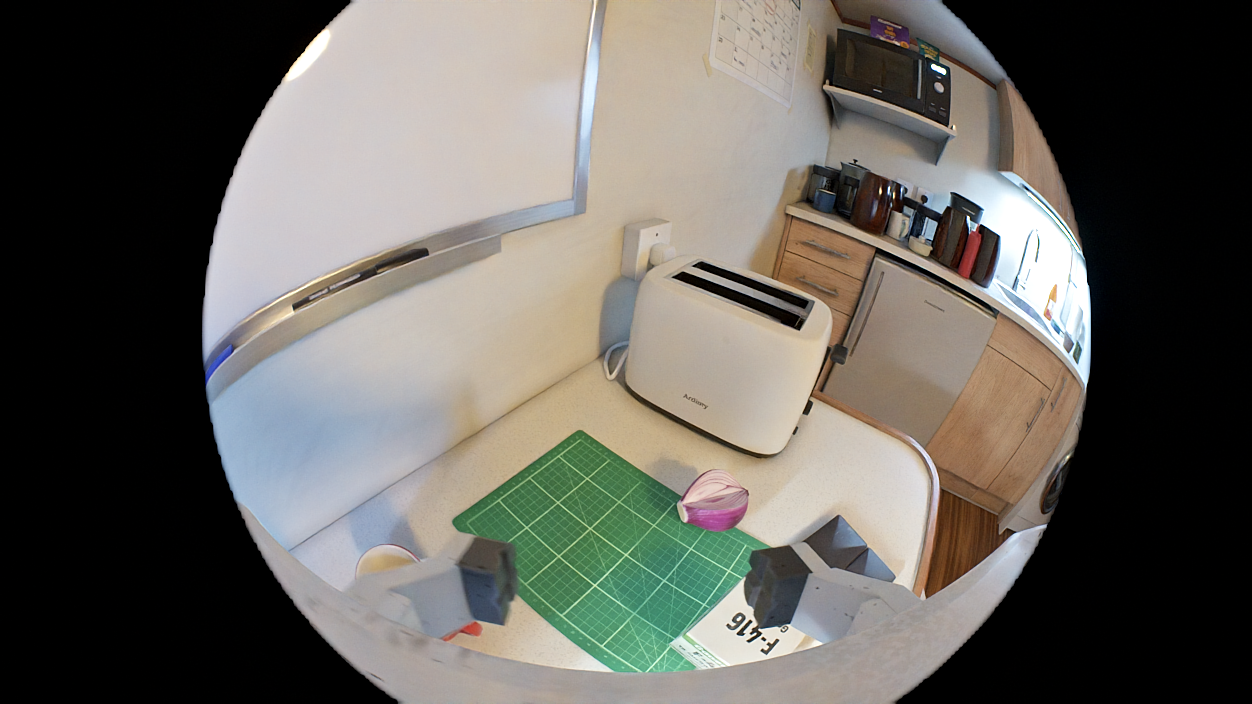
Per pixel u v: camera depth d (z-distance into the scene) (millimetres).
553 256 462
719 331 426
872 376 1231
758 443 459
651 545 358
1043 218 798
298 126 134
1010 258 1053
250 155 91
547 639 250
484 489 389
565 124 365
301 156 153
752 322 405
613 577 320
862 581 56
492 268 391
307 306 181
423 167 260
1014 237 998
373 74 170
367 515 309
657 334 479
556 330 526
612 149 460
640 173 529
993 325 842
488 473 410
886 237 1104
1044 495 642
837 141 1450
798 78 885
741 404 446
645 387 530
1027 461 806
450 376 396
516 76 285
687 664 239
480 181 317
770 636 209
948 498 1163
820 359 403
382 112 199
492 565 64
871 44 842
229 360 113
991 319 844
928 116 859
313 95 130
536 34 271
